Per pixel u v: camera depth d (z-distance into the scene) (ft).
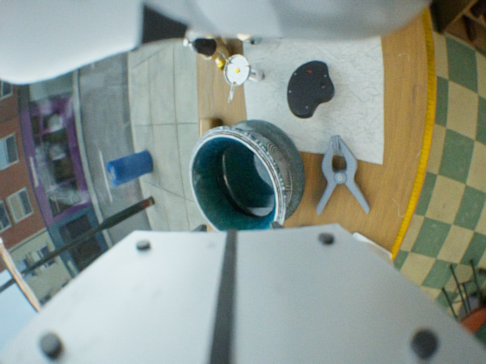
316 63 1.014
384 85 0.861
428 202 2.734
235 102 1.537
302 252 0.164
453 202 2.274
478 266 1.708
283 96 1.292
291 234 0.207
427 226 2.840
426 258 2.954
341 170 1.215
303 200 1.485
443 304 2.597
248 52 1.302
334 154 1.223
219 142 1.148
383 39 0.736
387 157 1.003
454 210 2.278
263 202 1.634
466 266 2.051
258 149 0.958
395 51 0.721
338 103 1.089
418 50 0.609
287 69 1.197
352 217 1.281
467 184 1.927
